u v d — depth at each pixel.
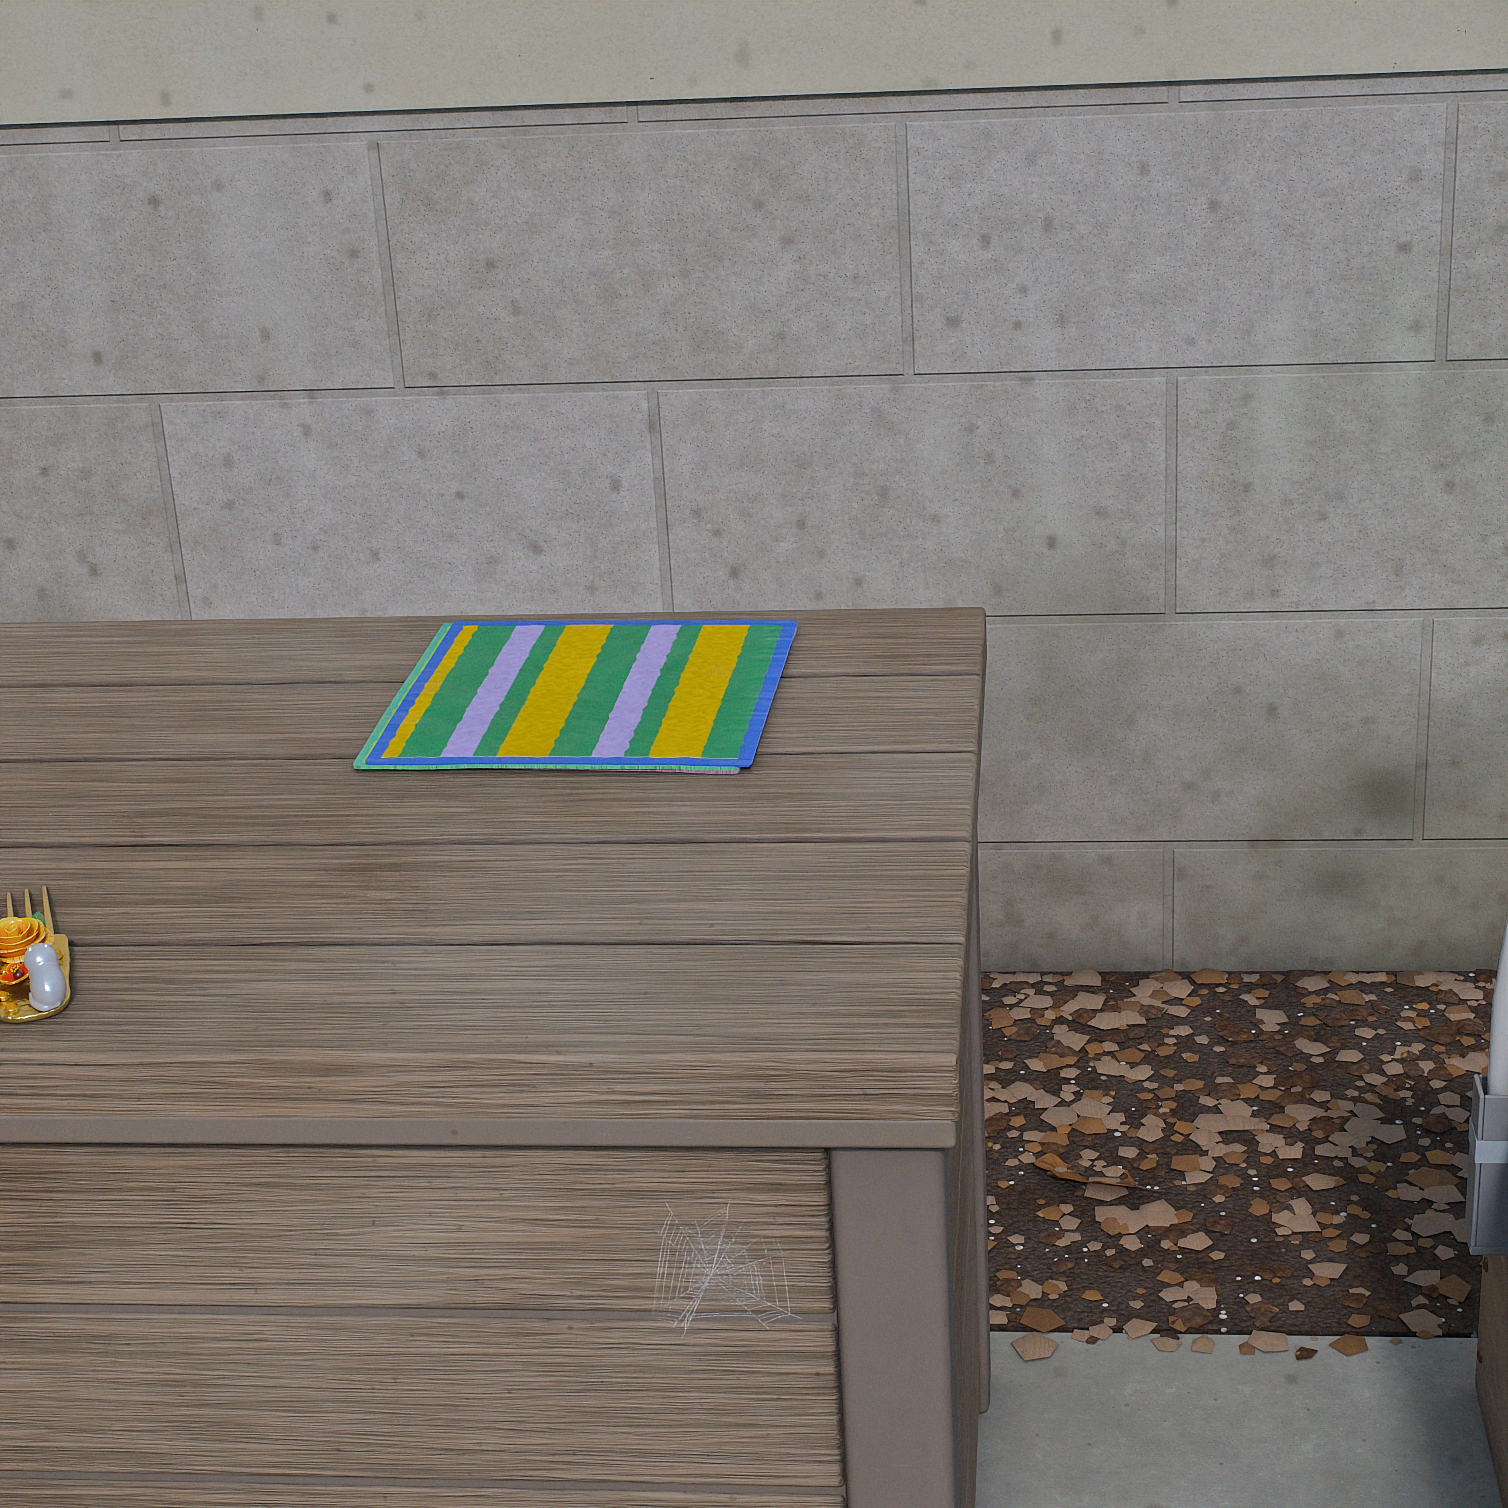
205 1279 1.238
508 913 1.274
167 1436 1.277
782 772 1.403
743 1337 1.222
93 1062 1.175
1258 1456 1.732
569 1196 1.200
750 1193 1.190
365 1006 1.199
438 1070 1.159
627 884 1.295
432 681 1.529
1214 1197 1.999
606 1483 1.265
